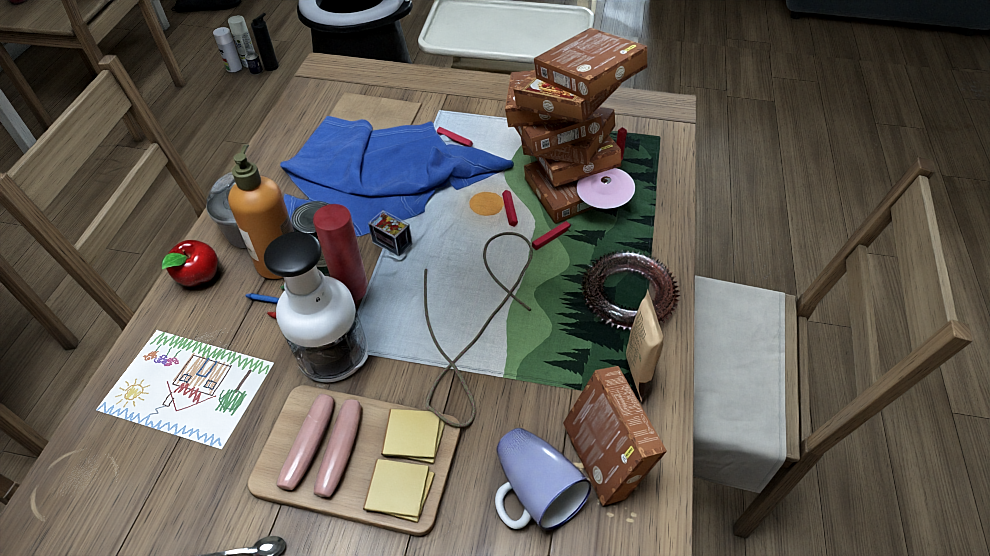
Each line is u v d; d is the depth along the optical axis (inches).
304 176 49.43
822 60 112.34
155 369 39.52
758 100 105.20
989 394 71.89
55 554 32.82
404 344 40.68
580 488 33.88
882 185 92.80
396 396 38.44
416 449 35.12
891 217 46.98
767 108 103.89
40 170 45.59
